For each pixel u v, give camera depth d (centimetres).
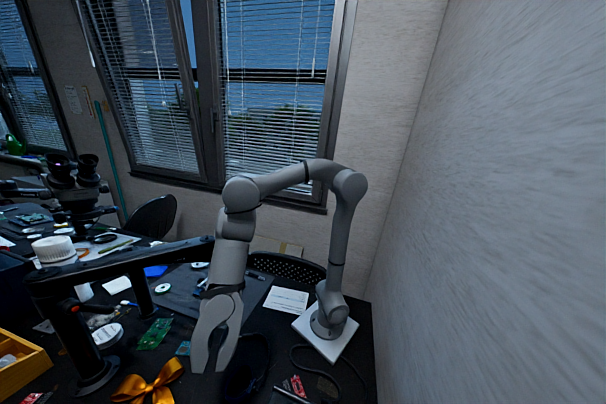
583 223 17.3
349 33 87.6
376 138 98.9
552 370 17.3
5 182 69.4
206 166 136.6
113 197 180.0
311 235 129.8
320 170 36.1
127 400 37.3
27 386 37.7
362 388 43.5
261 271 79.3
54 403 35.8
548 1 26.4
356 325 57.8
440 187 47.8
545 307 18.9
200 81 116.8
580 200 17.9
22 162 206.6
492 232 27.8
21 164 198.8
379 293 87.9
